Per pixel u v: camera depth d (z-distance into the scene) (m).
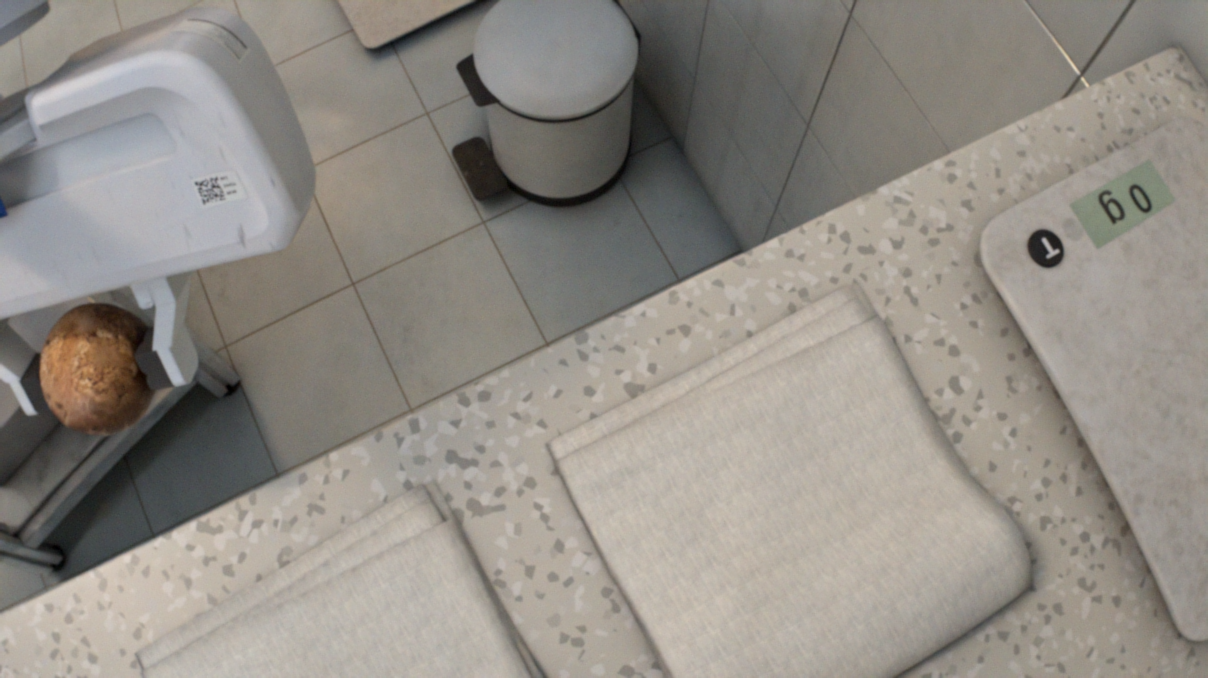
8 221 0.282
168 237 0.291
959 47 0.702
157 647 0.375
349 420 1.324
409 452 0.404
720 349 0.420
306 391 1.336
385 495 0.399
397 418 1.326
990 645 0.382
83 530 1.267
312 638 0.376
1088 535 0.396
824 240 0.436
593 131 1.245
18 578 1.239
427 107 1.472
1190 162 0.434
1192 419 0.393
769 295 0.427
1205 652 0.377
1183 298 0.411
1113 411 0.394
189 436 1.313
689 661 0.361
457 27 1.518
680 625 0.370
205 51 0.263
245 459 1.305
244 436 1.315
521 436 0.407
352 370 1.346
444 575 0.384
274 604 0.380
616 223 1.417
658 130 1.464
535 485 0.401
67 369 0.318
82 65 0.264
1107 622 0.384
